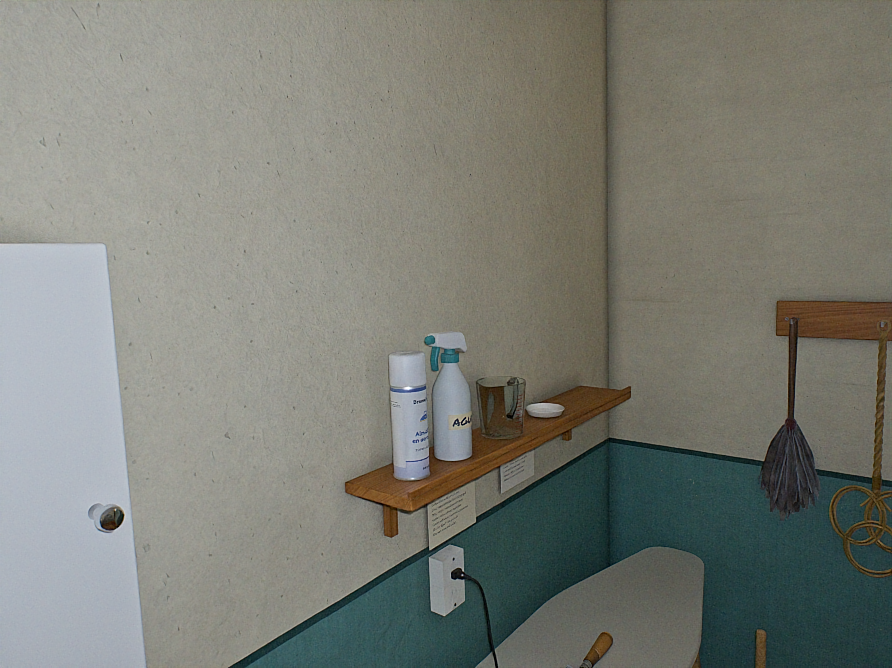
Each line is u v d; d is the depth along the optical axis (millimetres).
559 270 1669
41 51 698
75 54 725
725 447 1766
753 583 1762
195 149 846
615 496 1984
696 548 1847
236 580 925
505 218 1452
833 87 1521
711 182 1710
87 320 611
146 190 796
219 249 880
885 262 1498
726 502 1781
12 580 570
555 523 1714
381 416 1154
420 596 1266
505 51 1422
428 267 1241
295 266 985
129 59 773
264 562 963
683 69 1721
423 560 1269
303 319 1002
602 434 1934
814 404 1621
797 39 1554
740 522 1764
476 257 1368
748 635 1786
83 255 605
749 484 1739
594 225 1825
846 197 1530
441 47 1244
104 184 756
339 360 1067
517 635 1442
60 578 602
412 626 1251
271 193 944
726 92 1663
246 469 931
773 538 1717
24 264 567
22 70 684
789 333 1561
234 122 890
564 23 1633
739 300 1701
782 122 1594
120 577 646
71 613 611
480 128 1359
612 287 1913
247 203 912
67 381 599
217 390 887
